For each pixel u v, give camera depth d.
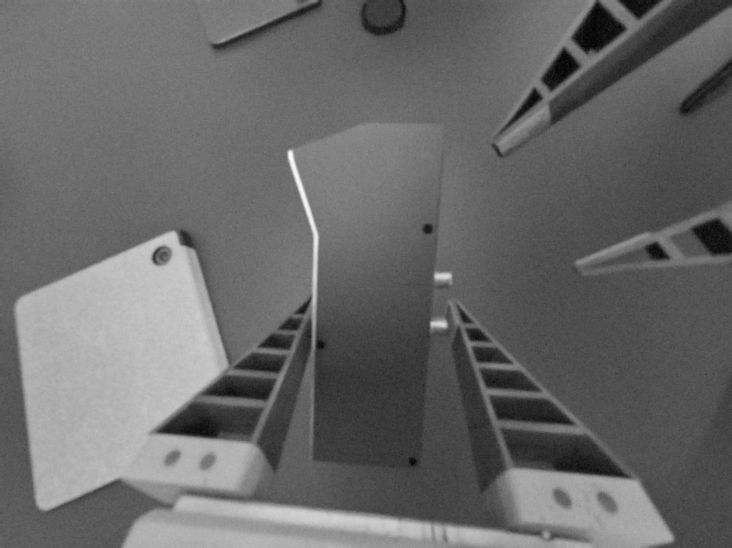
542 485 0.074
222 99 0.332
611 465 0.080
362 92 0.318
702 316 0.237
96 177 0.323
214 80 0.340
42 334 0.265
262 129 0.318
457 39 0.323
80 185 0.322
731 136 0.270
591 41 0.100
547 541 0.072
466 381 0.117
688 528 0.207
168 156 0.321
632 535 0.067
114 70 0.358
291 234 0.286
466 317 0.139
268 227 0.290
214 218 0.298
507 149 0.113
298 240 0.284
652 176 0.268
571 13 0.318
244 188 0.303
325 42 0.339
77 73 0.362
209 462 0.079
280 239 0.286
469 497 0.222
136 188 0.315
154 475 0.077
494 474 0.085
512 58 0.311
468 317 0.137
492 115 0.297
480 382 0.102
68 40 0.377
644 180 0.268
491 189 0.279
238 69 0.341
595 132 0.283
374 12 0.330
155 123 0.333
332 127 0.311
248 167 0.308
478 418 0.101
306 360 0.137
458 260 0.266
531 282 0.255
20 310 0.272
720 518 0.206
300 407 0.248
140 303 0.263
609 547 0.077
